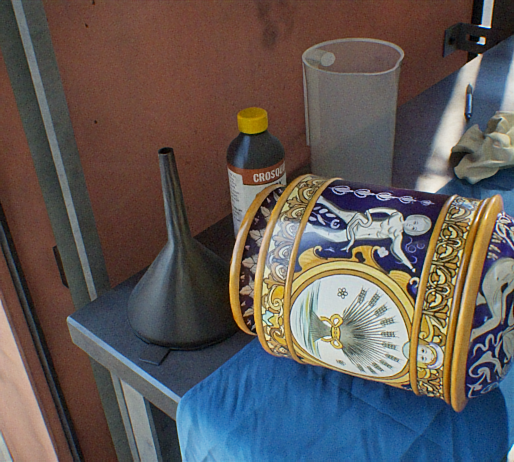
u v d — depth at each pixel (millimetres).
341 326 548
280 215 581
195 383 654
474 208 546
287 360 668
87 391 1020
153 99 925
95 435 1066
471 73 1227
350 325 544
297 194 593
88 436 1054
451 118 1083
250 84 1060
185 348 690
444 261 515
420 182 929
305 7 1096
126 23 852
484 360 516
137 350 697
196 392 640
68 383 985
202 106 999
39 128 727
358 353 554
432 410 604
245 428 601
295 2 1074
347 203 572
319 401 623
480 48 1484
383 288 528
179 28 918
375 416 604
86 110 851
